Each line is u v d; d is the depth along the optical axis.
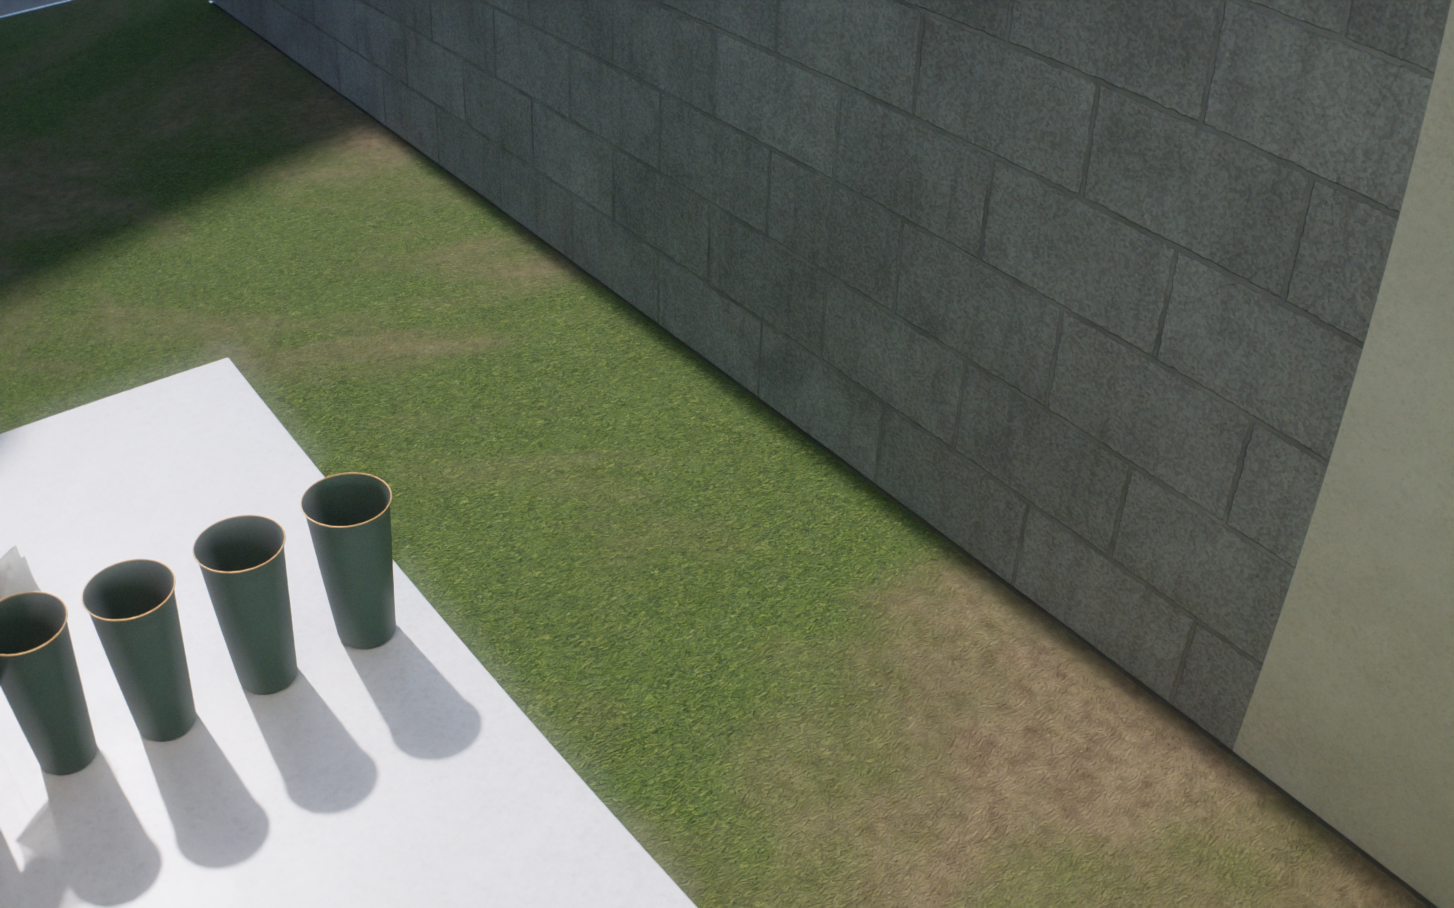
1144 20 2.000
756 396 3.238
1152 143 2.070
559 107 3.510
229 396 1.496
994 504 2.652
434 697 1.138
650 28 3.065
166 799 1.027
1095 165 2.179
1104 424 2.351
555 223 3.726
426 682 1.152
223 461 1.396
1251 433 2.096
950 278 2.548
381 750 1.086
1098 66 2.104
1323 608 2.081
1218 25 1.897
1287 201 1.906
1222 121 1.951
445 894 0.975
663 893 0.987
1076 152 2.202
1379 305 1.835
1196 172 2.021
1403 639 1.969
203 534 1.077
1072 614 2.568
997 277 2.447
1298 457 2.035
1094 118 2.147
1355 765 2.113
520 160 3.777
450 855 1.005
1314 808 2.212
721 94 2.932
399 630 1.203
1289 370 2.000
